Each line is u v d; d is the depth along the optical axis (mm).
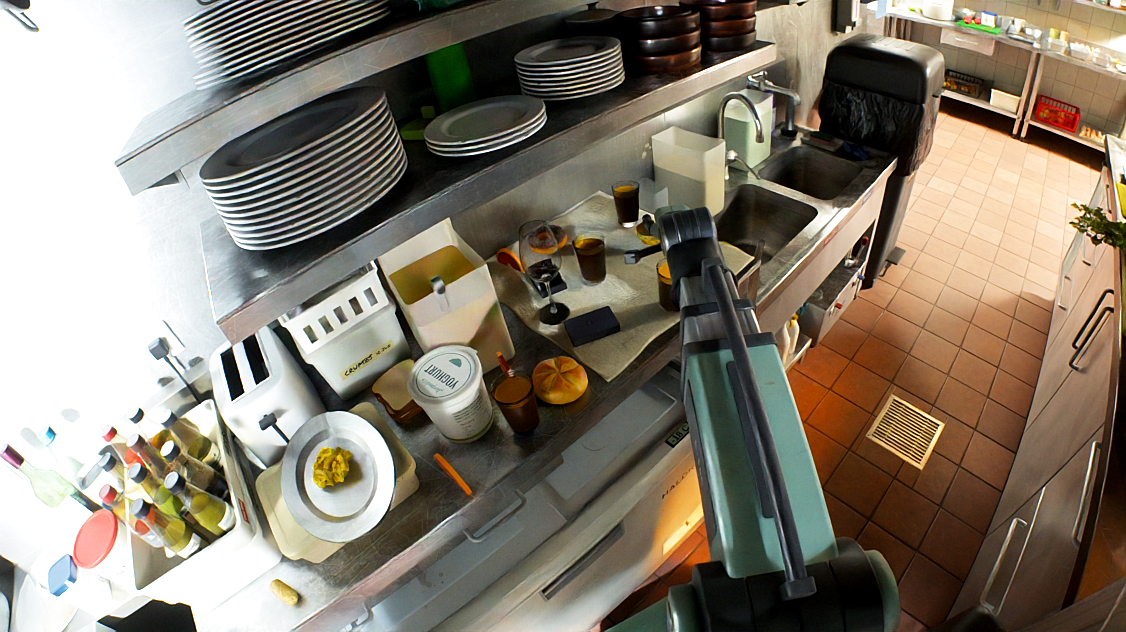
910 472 1485
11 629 546
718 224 1690
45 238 597
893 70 1543
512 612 819
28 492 675
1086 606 212
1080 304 1241
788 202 1592
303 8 498
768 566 322
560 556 851
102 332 731
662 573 1429
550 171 1316
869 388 1798
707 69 950
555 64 863
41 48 480
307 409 827
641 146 1510
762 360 449
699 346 471
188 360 884
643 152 1528
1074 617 217
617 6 1236
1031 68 2781
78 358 706
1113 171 1168
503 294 1158
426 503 772
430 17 557
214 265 653
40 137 535
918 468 1488
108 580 658
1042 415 1175
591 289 1122
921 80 1474
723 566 340
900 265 2303
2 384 596
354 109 663
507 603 795
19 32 443
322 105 736
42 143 541
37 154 541
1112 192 1100
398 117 999
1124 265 821
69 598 556
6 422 615
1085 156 2875
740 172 1748
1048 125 2915
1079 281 1362
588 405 882
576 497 973
